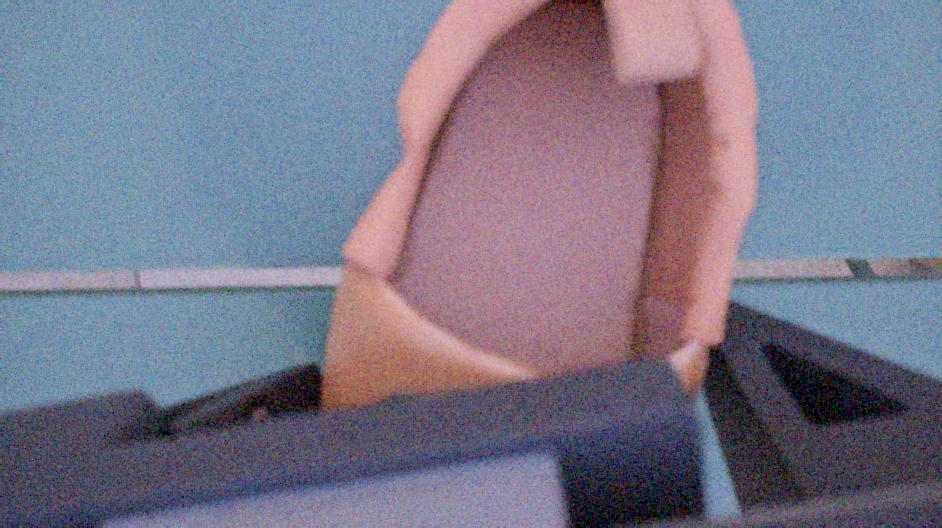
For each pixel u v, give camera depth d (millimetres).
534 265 116
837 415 84
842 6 115
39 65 114
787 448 71
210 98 115
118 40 114
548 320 117
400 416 53
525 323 117
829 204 120
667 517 52
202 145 116
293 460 51
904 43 116
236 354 122
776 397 79
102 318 120
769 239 120
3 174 117
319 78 115
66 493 54
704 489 51
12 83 115
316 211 118
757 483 83
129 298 120
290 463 51
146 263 119
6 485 56
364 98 116
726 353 89
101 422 62
